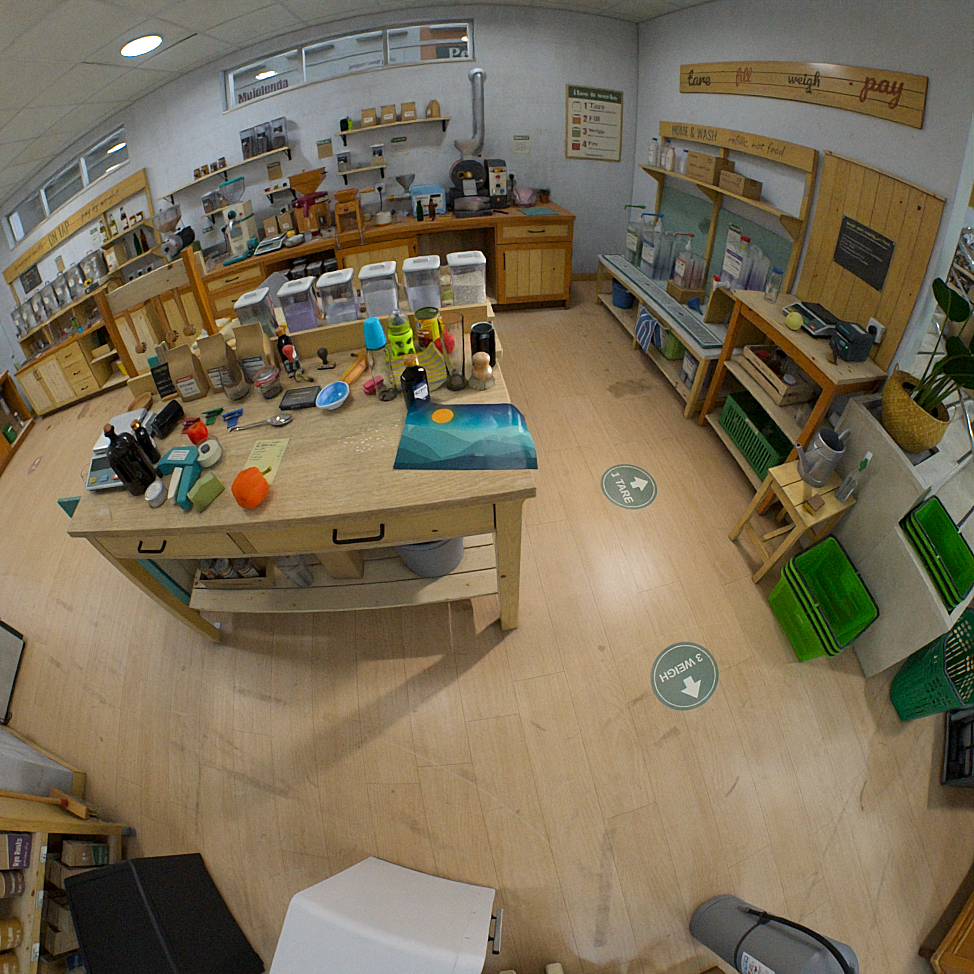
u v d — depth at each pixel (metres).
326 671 1.237
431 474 0.806
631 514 1.772
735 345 1.988
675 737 1.028
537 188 3.077
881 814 0.465
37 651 0.834
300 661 1.253
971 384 0.645
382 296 1.165
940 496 1.215
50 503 1.653
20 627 0.873
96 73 0.655
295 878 0.562
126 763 0.670
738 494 1.819
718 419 2.092
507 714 1.153
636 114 2.631
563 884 0.641
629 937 0.429
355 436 0.892
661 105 2.251
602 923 0.494
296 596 1.240
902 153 0.680
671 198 2.595
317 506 0.744
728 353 1.843
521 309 3.273
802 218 1.415
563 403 2.360
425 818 0.845
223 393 1.048
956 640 0.739
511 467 0.816
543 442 2.126
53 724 0.599
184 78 1.486
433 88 2.301
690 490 1.857
